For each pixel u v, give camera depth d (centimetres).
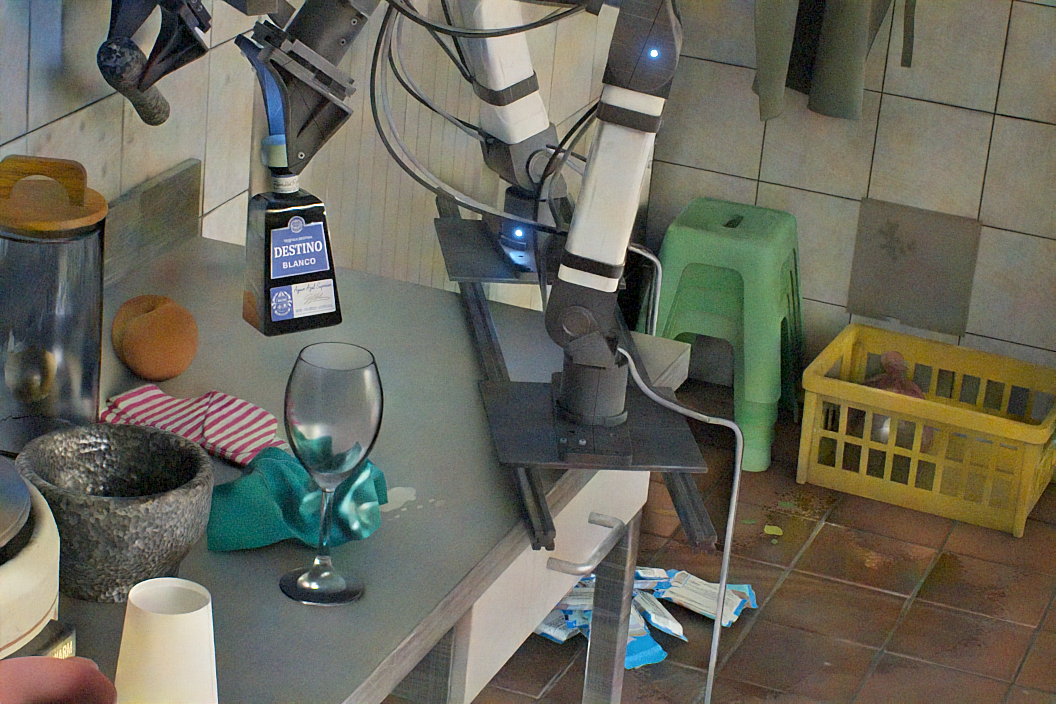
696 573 420.5
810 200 477.6
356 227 361.6
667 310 456.7
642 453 252.9
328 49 243.8
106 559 216.4
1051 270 465.7
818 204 477.3
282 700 208.3
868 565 428.8
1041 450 444.5
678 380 286.4
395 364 275.2
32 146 271.2
